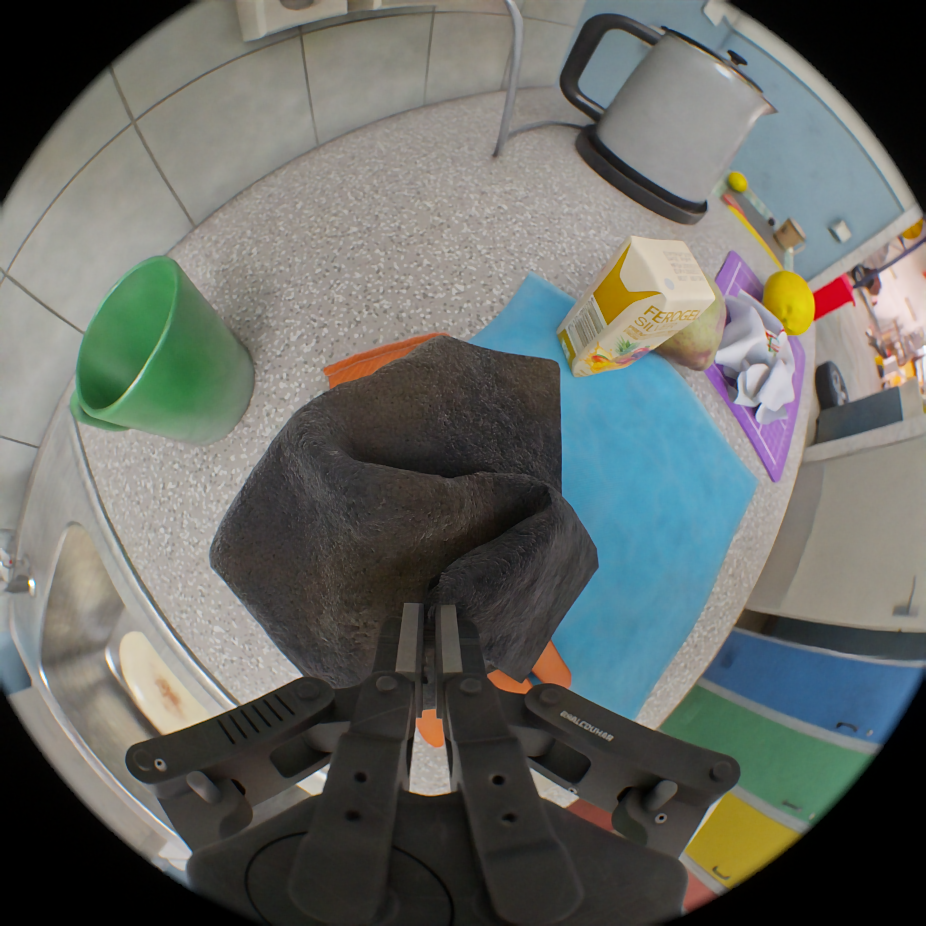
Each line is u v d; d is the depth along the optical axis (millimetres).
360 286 202
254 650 156
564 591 160
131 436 165
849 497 802
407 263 209
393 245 211
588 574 176
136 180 102
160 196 136
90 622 196
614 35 193
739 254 277
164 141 94
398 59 167
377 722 53
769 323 194
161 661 260
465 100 269
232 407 162
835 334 1820
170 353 97
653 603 188
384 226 213
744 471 215
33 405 114
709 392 223
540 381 199
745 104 85
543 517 136
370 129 239
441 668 75
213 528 166
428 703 124
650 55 104
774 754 345
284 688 57
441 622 97
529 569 125
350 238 208
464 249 216
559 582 153
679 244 115
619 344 152
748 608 1096
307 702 55
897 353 2262
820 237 520
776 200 595
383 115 239
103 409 81
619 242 239
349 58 138
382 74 179
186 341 105
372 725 52
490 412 186
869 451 753
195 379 120
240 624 158
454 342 186
